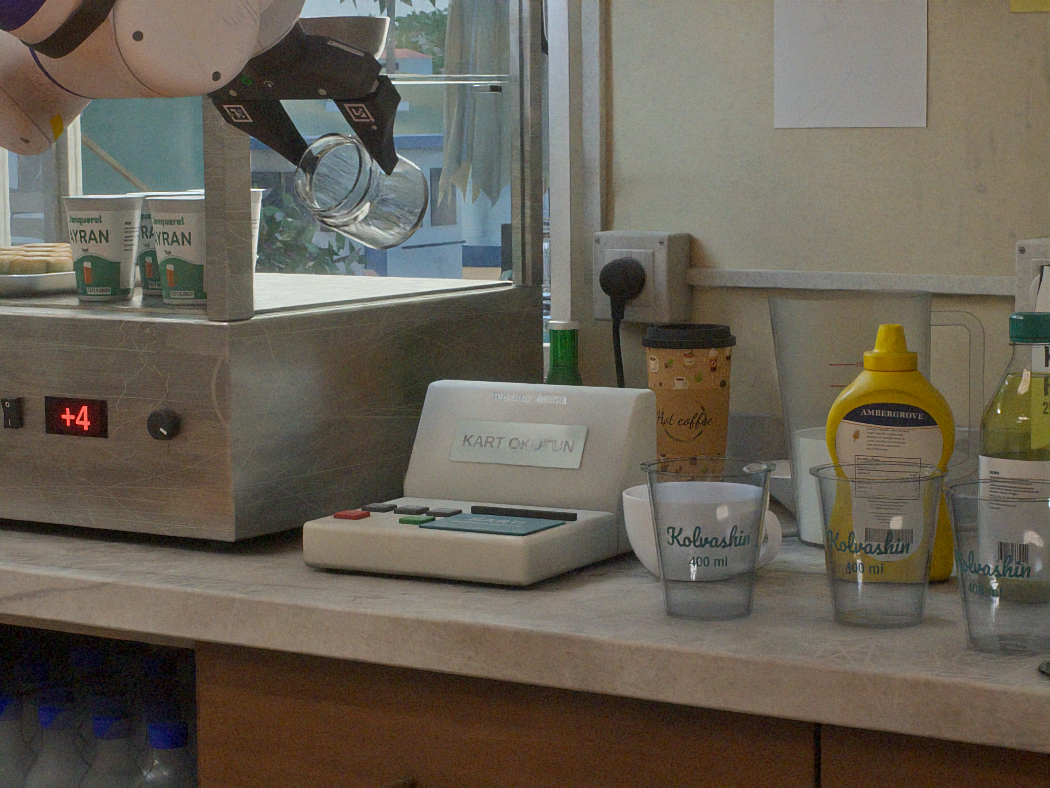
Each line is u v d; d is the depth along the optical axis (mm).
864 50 2304
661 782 1798
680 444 2303
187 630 1989
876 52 2297
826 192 2339
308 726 1965
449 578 1981
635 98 2438
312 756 1966
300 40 1877
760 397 2395
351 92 1868
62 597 2057
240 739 2003
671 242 2388
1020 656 1708
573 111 2476
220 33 1601
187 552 2144
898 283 2297
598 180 2454
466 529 1981
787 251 2366
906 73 2284
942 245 2282
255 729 1994
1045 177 2224
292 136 1977
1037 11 2213
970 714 1638
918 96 2280
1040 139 2224
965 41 2252
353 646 1902
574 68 2471
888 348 1964
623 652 1775
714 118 2394
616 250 2412
